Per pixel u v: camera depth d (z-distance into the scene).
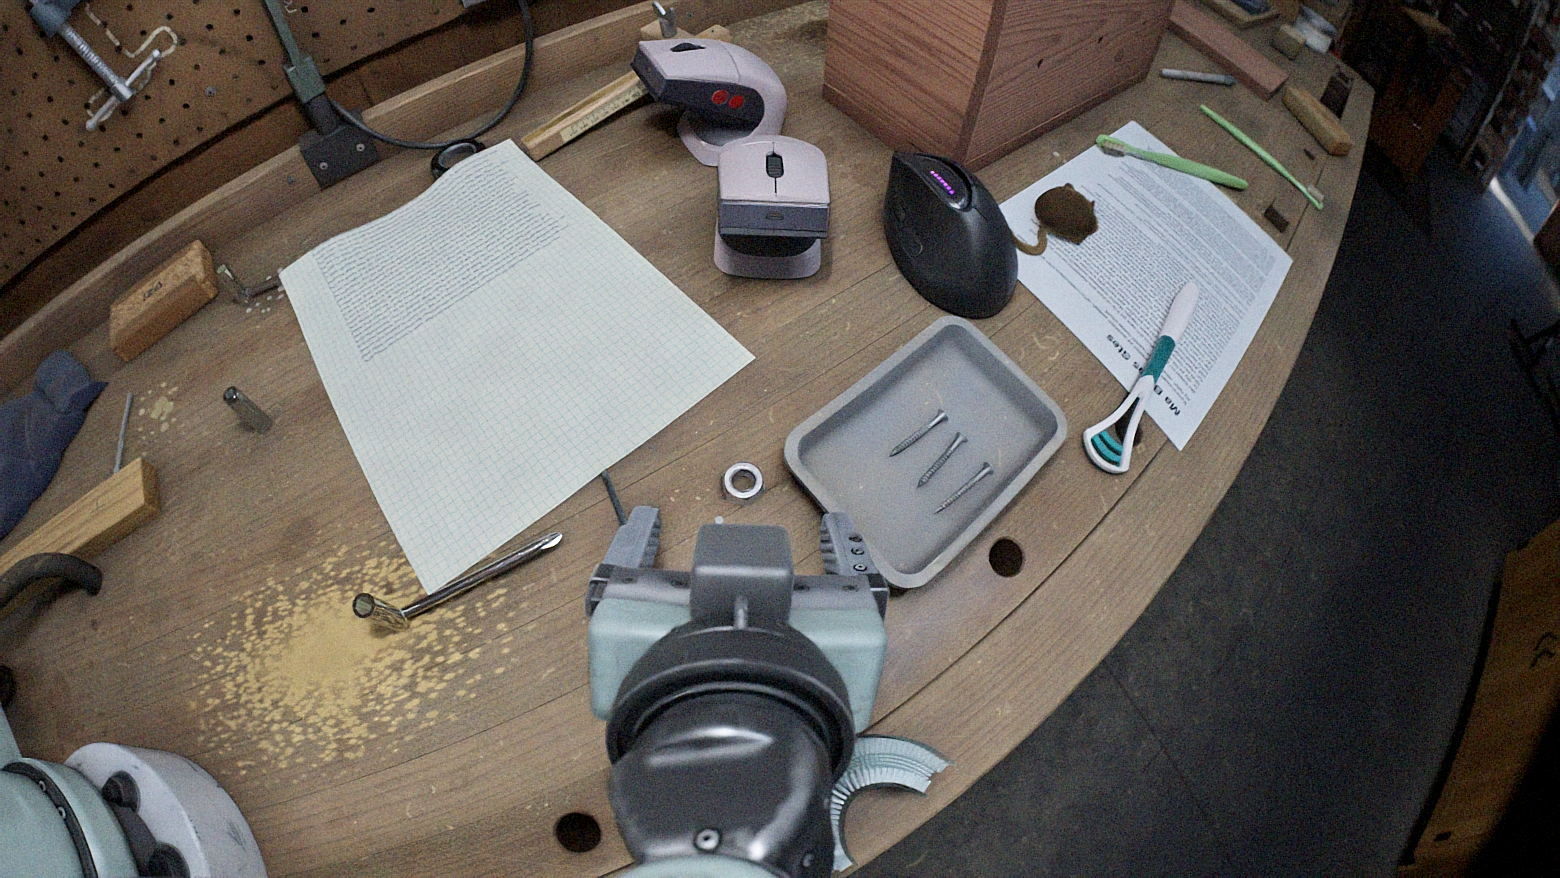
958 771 0.195
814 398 0.319
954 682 0.221
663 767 0.097
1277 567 0.810
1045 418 0.275
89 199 0.388
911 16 0.344
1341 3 0.793
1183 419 0.270
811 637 0.134
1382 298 1.115
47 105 0.314
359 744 0.229
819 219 0.292
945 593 0.247
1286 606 0.748
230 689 0.245
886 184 0.411
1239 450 0.249
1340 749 0.467
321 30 0.420
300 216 0.471
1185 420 0.269
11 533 0.305
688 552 0.278
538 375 0.346
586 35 0.512
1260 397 0.264
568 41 0.508
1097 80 0.418
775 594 0.138
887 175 0.416
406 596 0.276
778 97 0.408
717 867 0.066
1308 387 1.036
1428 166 1.488
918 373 0.316
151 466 0.327
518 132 0.495
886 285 0.358
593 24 0.512
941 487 0.276
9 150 0.310
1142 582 0.225
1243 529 0.894
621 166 0.451
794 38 0.548
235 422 0.351
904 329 0.337
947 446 0.289
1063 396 0.296
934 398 0.306
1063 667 0.212
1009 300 0.340
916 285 0.348
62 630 0.259
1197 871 0.482
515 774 0.220
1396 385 0.924
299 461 0.329
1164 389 0.284
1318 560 0.771
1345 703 0.529
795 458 0.277
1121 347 0.306
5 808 0.089
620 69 0.539
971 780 0.191
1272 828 0.451
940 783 0.194
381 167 0.494
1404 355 0.965
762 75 0.395
